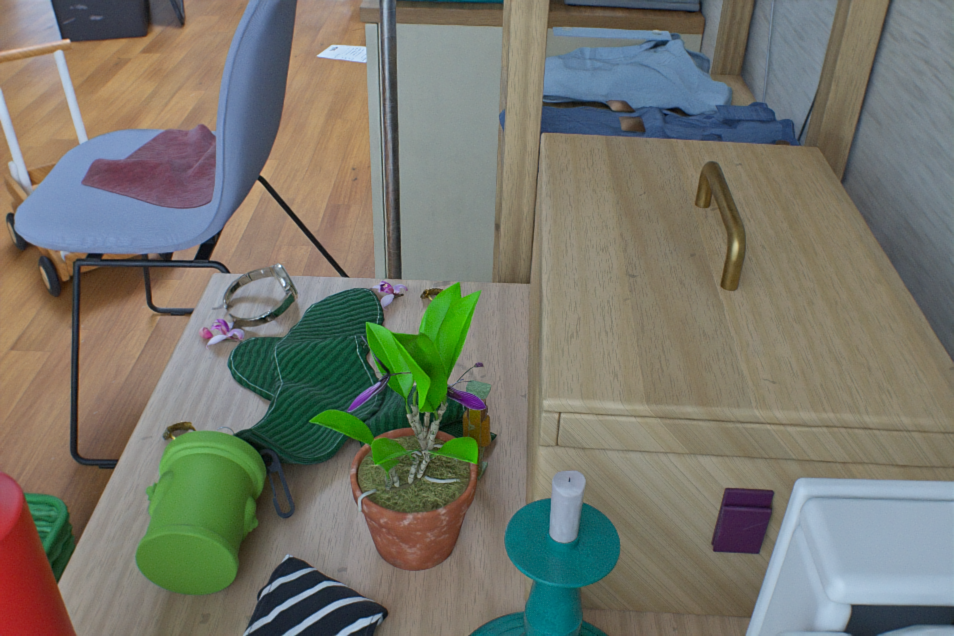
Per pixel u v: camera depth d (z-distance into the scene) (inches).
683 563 18.65
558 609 15.46
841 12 27.89
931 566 6.95
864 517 7.37
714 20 49.56
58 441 66.50
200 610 19.34
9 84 127.70
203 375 26.09
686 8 51.83
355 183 103.53
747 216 22.63
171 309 80.36
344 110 121.95
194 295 83.33
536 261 24.45
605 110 36.54
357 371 25.45
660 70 37.92
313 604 18.82
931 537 7.20
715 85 38.33
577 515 14.50
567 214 22.43
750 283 19.96
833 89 28.70
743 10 41.53
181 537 18.42
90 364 74.31
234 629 18.97
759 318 18.81
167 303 82.11
